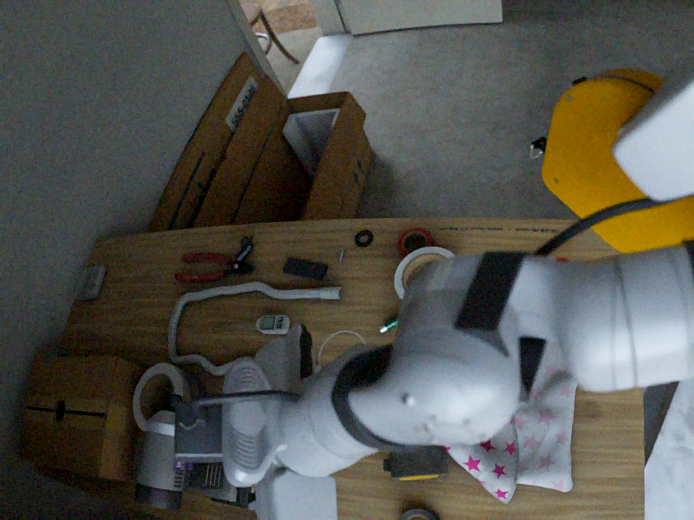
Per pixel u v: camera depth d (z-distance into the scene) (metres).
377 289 0.700
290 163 1.584
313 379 0.280
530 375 0.265
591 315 0.198
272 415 0.287
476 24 2.147
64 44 0.557
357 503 0.585
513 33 2.105
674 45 2.071
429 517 0.561
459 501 0.586
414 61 2.036
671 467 0.711
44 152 0.603
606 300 0.197
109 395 0.565
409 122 1.868
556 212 1.671
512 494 0.577
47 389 0.564
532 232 0.730
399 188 1.731
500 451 0.602
